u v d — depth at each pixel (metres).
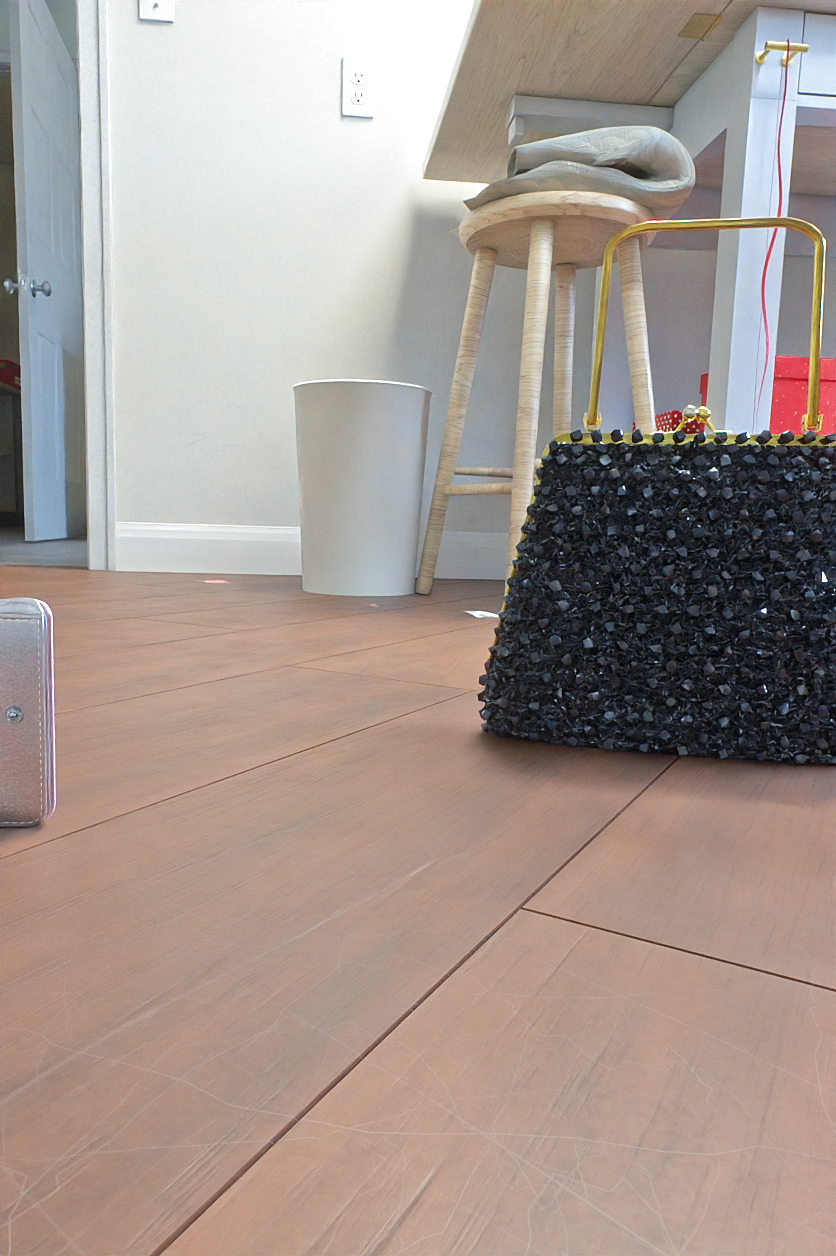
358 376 1.994
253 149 1.911
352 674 0.760
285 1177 0.181
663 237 1.943
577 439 0.522
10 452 5.861
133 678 0.711
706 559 0.501
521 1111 0.203
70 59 3.825
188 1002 0.244
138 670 0.747
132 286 1.917
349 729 0.561
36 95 3.299
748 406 1.340
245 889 0.318
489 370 2.026
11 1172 0.181
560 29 1.339
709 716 0.509
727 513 0.501
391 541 1.528
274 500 2.007
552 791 0.444
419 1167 0.185
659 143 1.298
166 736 0.530
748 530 0.497
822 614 0.494
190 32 1.870
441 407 2.024
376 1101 0.205
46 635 0.365
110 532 1.958
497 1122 0.199
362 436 1.480
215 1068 0.215
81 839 0.361
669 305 2.054
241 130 1.904
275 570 2.012
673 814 0.415
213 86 1.888
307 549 1.560
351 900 0.311
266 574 2.005
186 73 1.879
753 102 1.285
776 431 1.451
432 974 0.262
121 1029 0.230
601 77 1.478
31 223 3.234
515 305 2.014
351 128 1.929
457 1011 0.243
